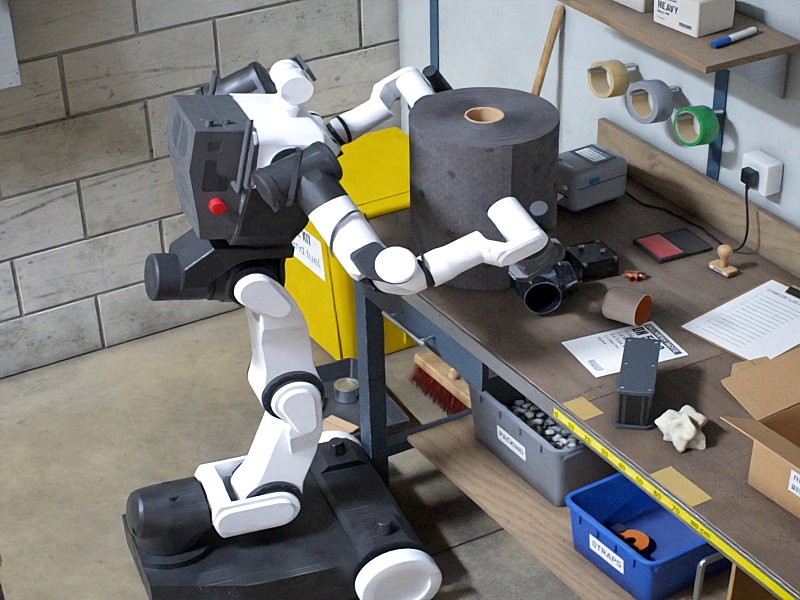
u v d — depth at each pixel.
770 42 3.426
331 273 4.715
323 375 4.838
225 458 4.552
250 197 3.365
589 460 3.981
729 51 3.386
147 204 4.833
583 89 4.221
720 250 3.675
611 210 3.974
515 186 3.521
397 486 4.432
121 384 4.871
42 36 4.372
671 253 3.767
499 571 4.127
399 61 5.013
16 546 4.238
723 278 3.693
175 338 5.080
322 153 3.224
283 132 3.321
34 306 4.824
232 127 3.304
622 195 4.039
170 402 4.787
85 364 4.965
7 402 4.800
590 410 3.269
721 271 3.699
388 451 4.317
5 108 4.432
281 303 3.589
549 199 3.613
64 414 4.744
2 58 4.160
